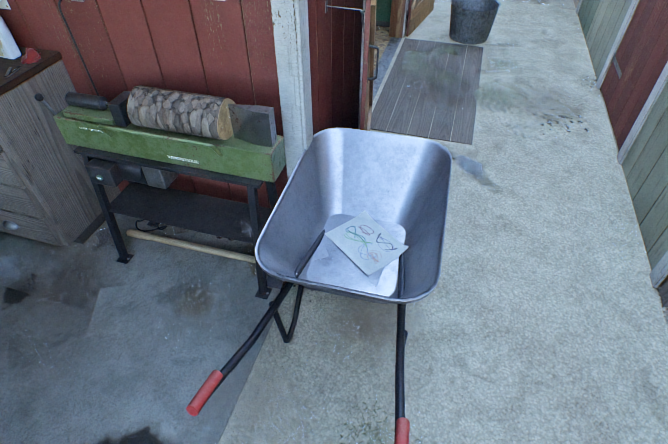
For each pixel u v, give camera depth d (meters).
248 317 1.919
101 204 1.946
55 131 1.942
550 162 2.697
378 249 1.750
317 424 1.592
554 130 2.950
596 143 2.839
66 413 1.625
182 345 1.824
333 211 1.900
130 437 1.562
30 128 1.821
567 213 2.371
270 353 1.796
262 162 1.561
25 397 1.669
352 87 2.499
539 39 4.033
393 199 1.877
